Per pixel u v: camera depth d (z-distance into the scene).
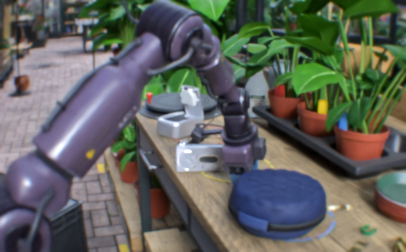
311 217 0.672
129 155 2.050
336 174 0.976
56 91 5.505
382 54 1.135
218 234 0.719
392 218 0.743
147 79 0.490
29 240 0.384
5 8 7.848
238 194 0.706
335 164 0.986
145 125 1.327
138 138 1.613
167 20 0.478
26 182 0.398
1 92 5.498
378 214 0.775
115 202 2.491
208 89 0.659
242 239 0.703
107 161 2.769
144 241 1.750
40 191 0.405
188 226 1.035
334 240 0.692
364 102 0.826
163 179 1.257
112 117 0.447
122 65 0.467
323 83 0.785
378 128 0.934
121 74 0.451
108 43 4.548
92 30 4.584
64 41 12.553
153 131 1.270
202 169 0.982
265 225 0.665
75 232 1.603
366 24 3.503
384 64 1.329
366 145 0.909
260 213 0.669
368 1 0.974
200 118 1.262
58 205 0.423
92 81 0.446
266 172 0.783
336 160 0.933
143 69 0.475
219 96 0.729
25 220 0.393
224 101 0.726
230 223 0.756
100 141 0.449
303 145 1.125
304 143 1.063
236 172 0.835
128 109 0.466
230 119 0.793
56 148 0.412
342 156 0.933
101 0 4.699
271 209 0.663
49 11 13.646
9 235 0.380
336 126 0.950
